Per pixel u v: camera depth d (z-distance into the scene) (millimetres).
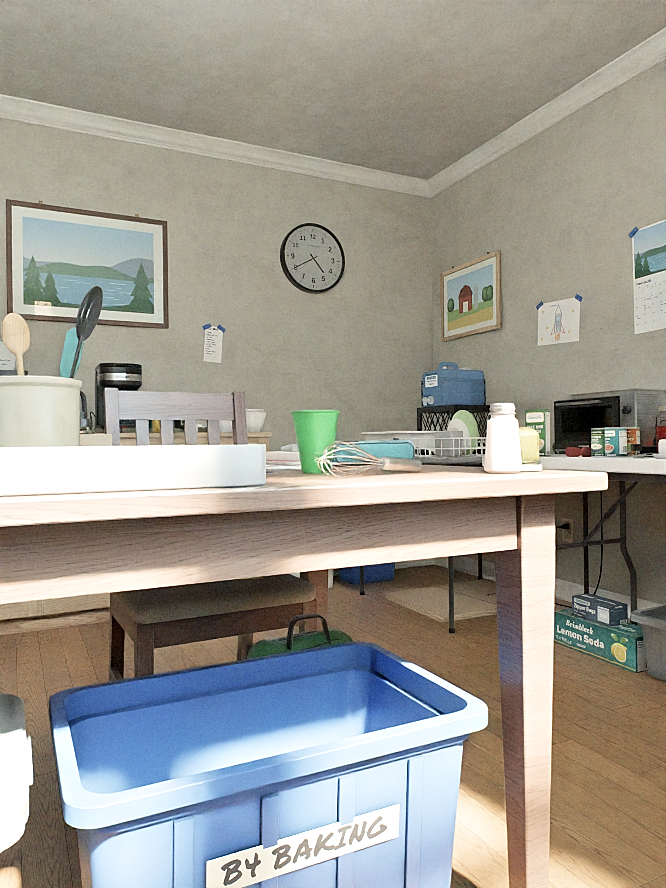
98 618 2963
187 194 3593
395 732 902
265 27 2650
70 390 1113
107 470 706
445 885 984
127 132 3423
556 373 3334
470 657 2423
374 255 4115
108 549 749
